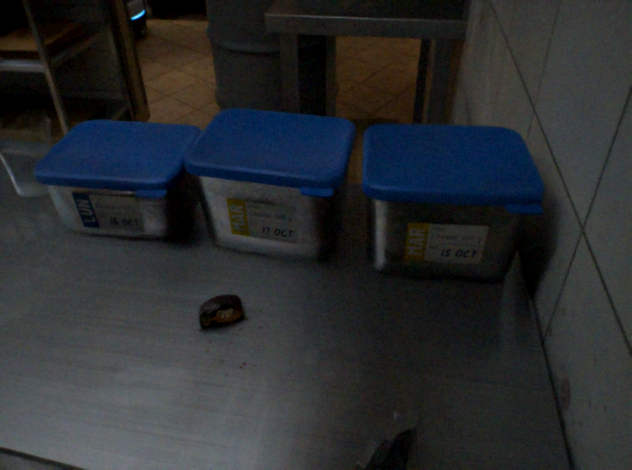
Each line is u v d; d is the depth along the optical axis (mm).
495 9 798
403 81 3205
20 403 394
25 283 498
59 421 381
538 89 525
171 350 431
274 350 428
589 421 342
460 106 1124
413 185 435
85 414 386
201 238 546
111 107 2603
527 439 364
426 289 480
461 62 1168
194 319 457
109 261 520
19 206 599
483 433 368
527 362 415
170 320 457
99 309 469
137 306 471
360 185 619
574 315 383
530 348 426
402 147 486
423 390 396
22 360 426
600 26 374
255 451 361
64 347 436
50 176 505
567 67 440
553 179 456
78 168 518
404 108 2908
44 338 444
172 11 4495
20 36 2168
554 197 449
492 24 814
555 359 416
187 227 561
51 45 2112
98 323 456
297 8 1205
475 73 950
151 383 406
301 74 2111
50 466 284
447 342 432
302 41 2037
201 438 369
